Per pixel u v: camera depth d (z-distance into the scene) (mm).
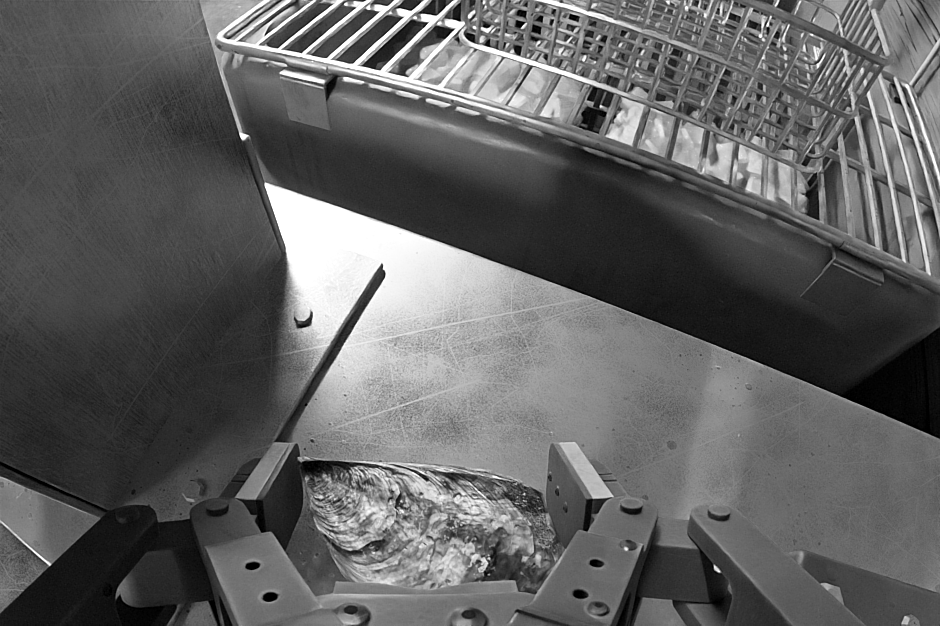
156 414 154
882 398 548
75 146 94
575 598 72
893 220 367
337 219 211
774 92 278
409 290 195
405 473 133
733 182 304
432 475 133
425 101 348
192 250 145
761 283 336
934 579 142
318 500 133
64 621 62
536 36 364
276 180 469
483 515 128
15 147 80
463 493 131
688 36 411
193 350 163
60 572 73
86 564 77
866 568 146
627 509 105
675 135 323
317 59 349
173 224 133
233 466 155
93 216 106
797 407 177
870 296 299
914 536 151
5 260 87
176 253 139
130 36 95
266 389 169
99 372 124
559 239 388
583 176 332
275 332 180
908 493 159
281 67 367
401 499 130
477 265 202
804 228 295
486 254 438
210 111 129
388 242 206
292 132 405
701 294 371
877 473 164
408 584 124
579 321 192
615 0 493
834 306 320
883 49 240
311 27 377
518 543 125
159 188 123
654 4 427
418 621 75
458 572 123
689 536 104
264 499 111
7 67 71
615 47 362
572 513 125
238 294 177
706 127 320
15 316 93
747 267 331
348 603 76
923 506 157
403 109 351
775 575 80
